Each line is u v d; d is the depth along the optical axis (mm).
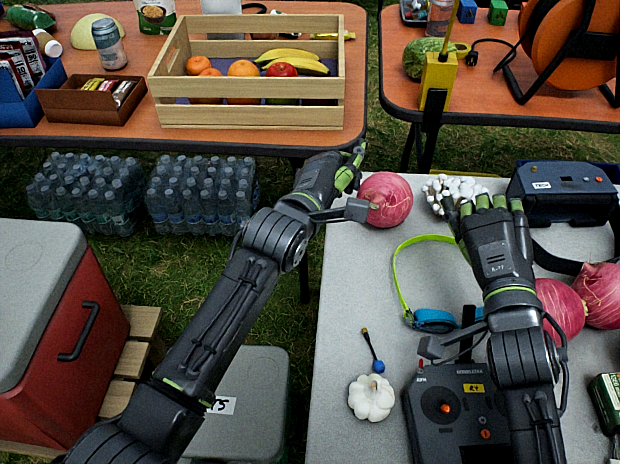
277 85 950
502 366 478
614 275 641
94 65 1230
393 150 2156
